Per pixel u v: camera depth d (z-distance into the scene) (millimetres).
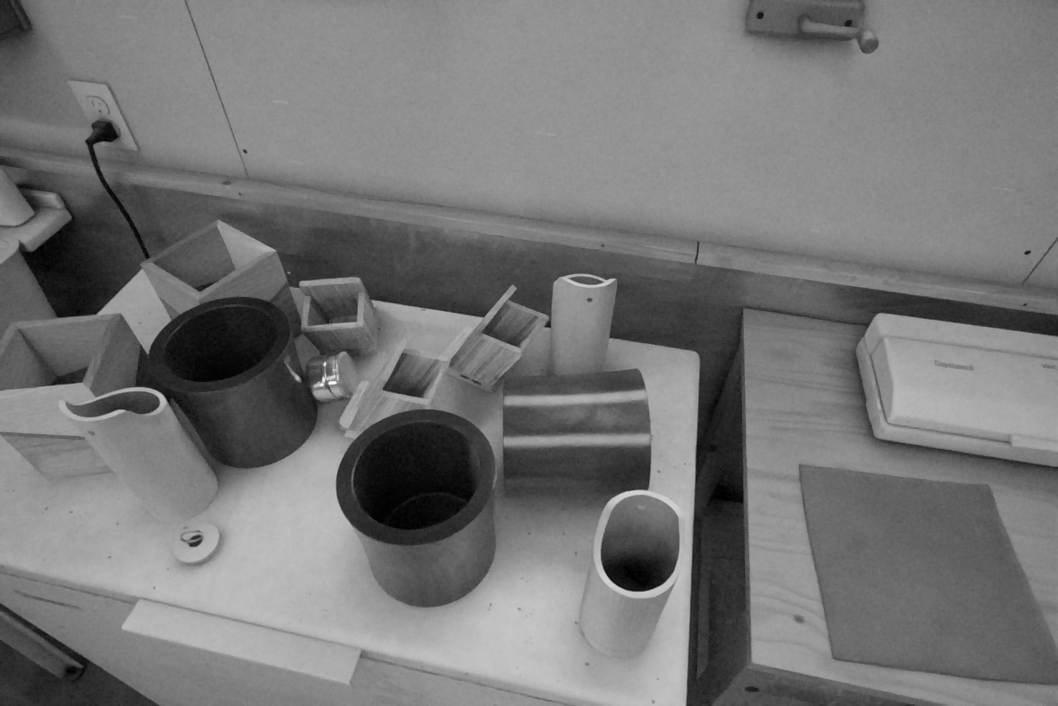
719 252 962
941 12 703
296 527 752
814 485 791
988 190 835
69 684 1397
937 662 650
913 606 690
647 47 792
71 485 784
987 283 925
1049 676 644
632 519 596
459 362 884
